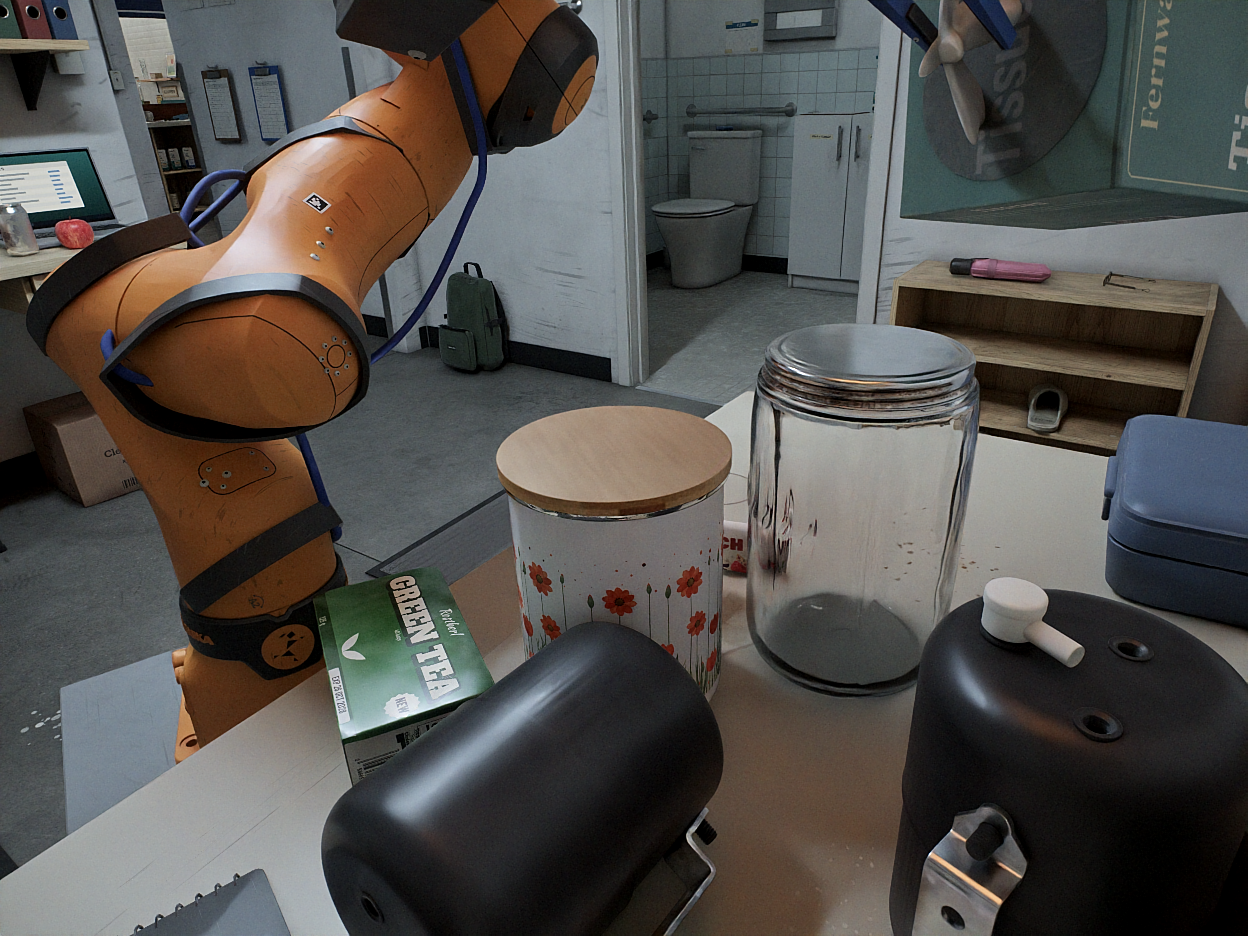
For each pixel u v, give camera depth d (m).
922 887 0.277
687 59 4.795
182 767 0.461
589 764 0.323
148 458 0.550
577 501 0.389
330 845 0.308
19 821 1.361
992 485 0.739
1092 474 0.752
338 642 0.454
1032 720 0.260
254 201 0.550
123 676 0.747
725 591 0.601
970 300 2.359
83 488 2.385
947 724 0.280
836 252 4.379
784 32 4.386
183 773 0.456
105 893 0.389
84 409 2.420
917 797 0.308
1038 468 0.767
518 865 0.287
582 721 0.335
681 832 0.365
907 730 0.467
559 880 0.295
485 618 0.580
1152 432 0.652
